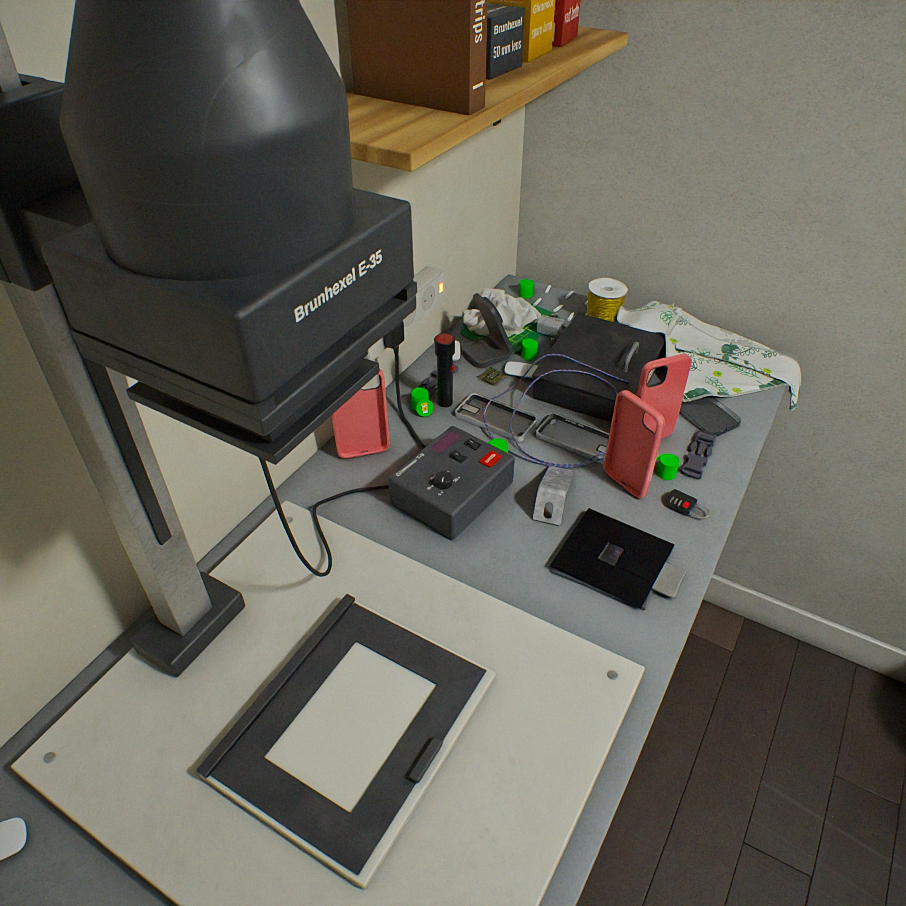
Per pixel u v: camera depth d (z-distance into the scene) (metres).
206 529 0.978
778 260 1.302
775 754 1.587
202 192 0.325
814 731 1.626
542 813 0.714
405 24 0.811
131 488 0.684
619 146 1.329
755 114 1.179
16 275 0.494
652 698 0.831
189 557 0.794
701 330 1.380
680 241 1.377
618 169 1.355
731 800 1.514
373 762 0.741
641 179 1.344
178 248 0.343
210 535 0.990
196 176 0.319
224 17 0.301
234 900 0.654
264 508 1.056
